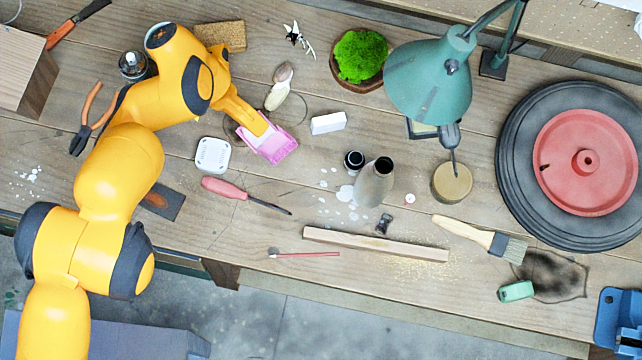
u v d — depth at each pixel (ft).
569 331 5.990
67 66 6.155
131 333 5.863
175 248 5.927
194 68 5.138
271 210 6.031
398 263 6.012
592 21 5.416
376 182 5.437
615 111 6.091
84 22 6.235
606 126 6.142
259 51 6.277
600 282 6.082
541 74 6.393
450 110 4.552
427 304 5.964
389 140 6.201
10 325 5.813
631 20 5.280
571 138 6.123
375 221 6.065
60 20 6.226
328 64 6.292
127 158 4.330
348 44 6.106
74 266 4.175
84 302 4.172
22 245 4.192
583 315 6.022
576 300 6.042
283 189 6.069
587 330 6.001
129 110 5.163
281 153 5.886
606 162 6.100
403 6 5.780
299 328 8.590
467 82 4.519
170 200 5.957
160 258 7.110
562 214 5.898
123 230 4.252
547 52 6.275
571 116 6.120
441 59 4.341
